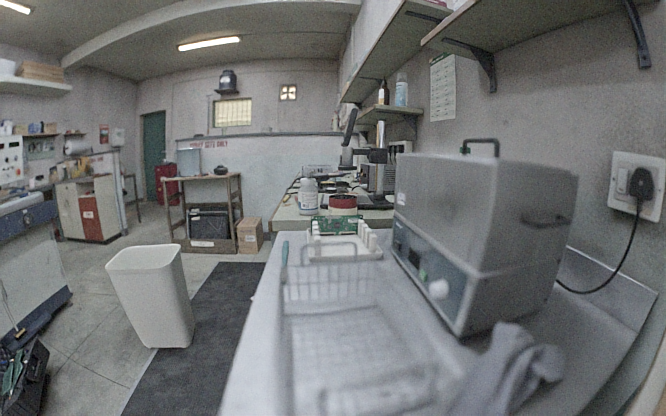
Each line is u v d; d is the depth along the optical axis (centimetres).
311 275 38.9
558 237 21.5
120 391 50.3
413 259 35.7
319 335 24.9
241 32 276.3
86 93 210.1
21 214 42.2
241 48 333.8
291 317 27.0
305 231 60.8
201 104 399.8
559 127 32.0
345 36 308.5
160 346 84.0
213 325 112.6
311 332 25.3
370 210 76.0
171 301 83.7
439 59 75.0
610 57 15.6
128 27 152.1
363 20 191.1
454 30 40.3
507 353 13.4
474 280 20.6
